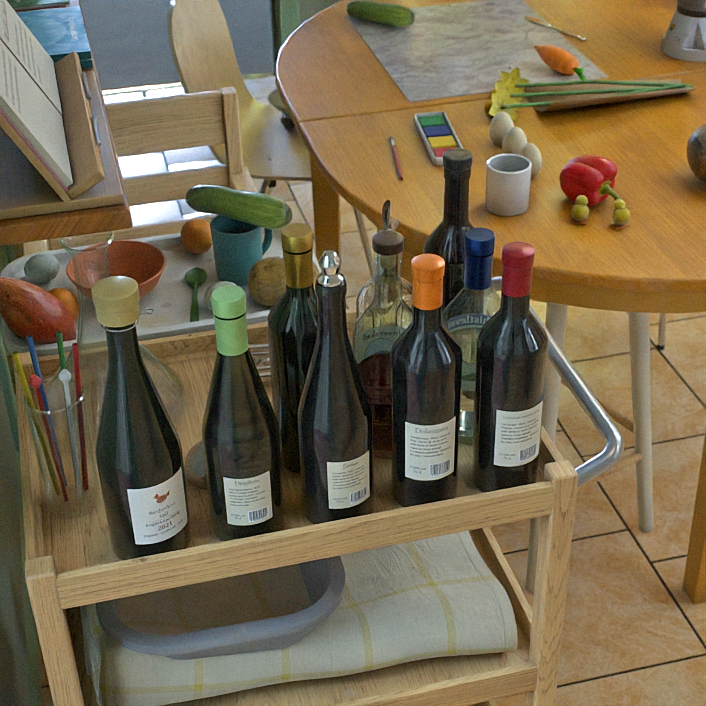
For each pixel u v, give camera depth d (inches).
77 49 61.70
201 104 79.46
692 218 77.58
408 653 61.24
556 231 76.61
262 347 64.79
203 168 82.08
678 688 84.50
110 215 49.59
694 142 79.79
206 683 59.15
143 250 70.03
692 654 86.93
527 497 54.75
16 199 49.55
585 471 55.23
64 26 64.38
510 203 77.76
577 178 77.86
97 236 82.65
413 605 62.00
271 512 53.00
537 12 108.34
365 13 106.56
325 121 90.67
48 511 55.83
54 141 50.43
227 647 58.69
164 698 59.35
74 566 52.93
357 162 85.05
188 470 57.16
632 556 94.92
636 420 91.38
